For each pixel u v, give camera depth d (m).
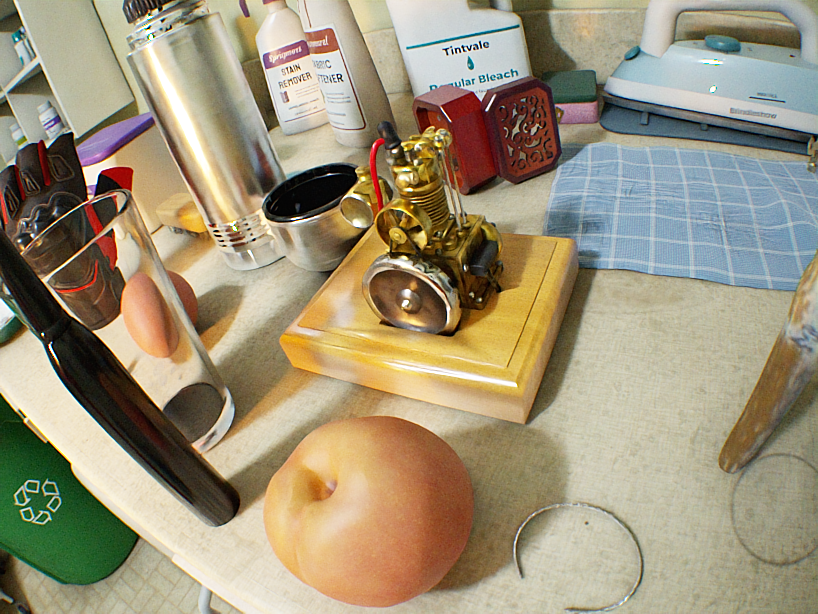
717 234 0.289
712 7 0.334
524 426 0.236
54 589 1.176
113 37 0.901
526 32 0.542
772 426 0.142
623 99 0.457
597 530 0.183
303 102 0.650
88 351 0.167
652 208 0.329
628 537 0.175
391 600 0.150
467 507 0.165
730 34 0.402
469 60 0.467
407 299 0.252
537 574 0.177
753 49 0.346
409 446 0.162
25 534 0.966
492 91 0.358
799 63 0.303
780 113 0.331
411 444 0.163
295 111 0.657
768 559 0.138
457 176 0.431
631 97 0.446
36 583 1.200
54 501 1.022
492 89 0.362
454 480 0.163
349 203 0.273
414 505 0.147
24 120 1.025
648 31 0.390
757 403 0.145
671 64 0.392
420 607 0.181
